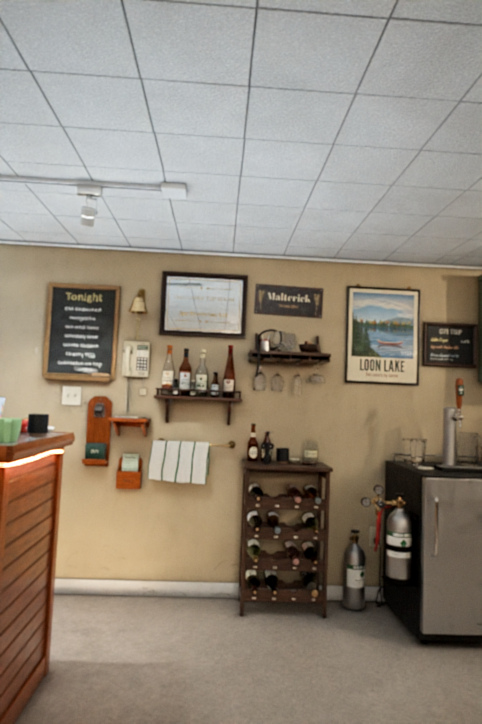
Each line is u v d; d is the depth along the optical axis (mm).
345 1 1232
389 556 2739
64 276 3306
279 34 1352
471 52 1390
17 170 2251
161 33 1367
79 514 3204
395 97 1606
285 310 3359
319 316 3368
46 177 2311
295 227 2848
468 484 2677
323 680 2291
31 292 3288
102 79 1576
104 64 1504
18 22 1348
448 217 2588
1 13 1319
